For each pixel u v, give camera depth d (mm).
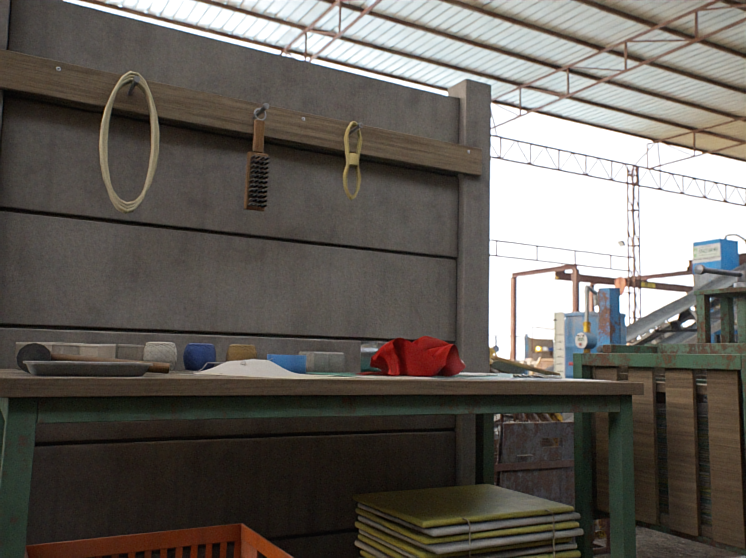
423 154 2436
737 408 1861
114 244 1978
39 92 1865
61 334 1892
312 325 2245
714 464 1906
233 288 2131
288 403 1404
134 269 1998
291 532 2150
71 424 1885
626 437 1843
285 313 2204
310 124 2236
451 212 2540
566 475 3161
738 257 10696
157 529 1965
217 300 2104
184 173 2085
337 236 2310
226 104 2108
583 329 4256
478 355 2502
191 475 2021
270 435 2158
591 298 22972
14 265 1855
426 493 2066
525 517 1870
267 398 1384
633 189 20478
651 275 21074
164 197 2051
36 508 1829
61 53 1955
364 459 2289
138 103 1984
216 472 2056
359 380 1463
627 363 2147
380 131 2360
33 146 1897
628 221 20577
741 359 1834
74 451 1882
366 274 2355
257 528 2100
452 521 1745
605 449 2232
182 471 2010
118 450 1934
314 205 2280
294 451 2176
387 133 2372
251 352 1902
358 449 2281
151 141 1949
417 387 1529
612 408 1829
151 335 2002
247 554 1753
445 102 2574
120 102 1961
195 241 2088
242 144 2180
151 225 2042
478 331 2511
